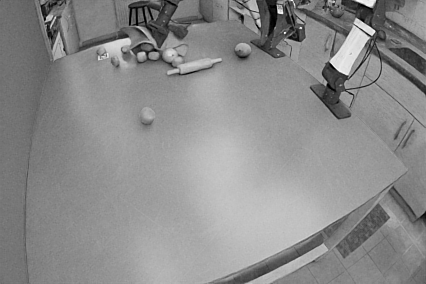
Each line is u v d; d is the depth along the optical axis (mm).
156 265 487
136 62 1077
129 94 904
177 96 893
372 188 625
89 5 2923
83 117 814
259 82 966
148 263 488
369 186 630
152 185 633
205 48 1167
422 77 1112
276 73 1019
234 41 1232
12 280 342
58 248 485
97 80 980
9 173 515
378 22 621
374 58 1381
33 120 786
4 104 556
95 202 587
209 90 920
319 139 757
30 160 669
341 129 792
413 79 1129
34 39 884
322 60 1853
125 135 755
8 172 510
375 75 1423
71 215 553
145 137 750
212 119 810
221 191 626
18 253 421
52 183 616
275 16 585
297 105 872
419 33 1404
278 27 554
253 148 727
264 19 574
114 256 492
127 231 539
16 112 639
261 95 906
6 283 315
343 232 992
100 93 913
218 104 864
